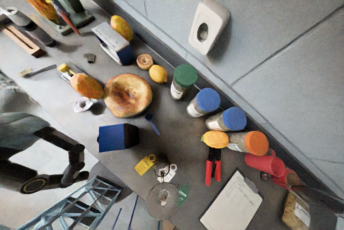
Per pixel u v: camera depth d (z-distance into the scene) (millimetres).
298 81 181
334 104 169
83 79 234
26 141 126
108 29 314
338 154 229
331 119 189
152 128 340
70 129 297
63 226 454
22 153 944
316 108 193
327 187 332
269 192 364
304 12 122
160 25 297
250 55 204
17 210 850
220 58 255
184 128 359
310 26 127
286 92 210
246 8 155
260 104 278
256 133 253
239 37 192
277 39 159
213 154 337
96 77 344
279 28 148
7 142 106
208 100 248
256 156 334
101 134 205
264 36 167
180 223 294
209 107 244
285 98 220
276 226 341
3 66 299
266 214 344
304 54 151
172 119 359
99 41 375
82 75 237
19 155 936
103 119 319
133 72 371
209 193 327
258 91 253
